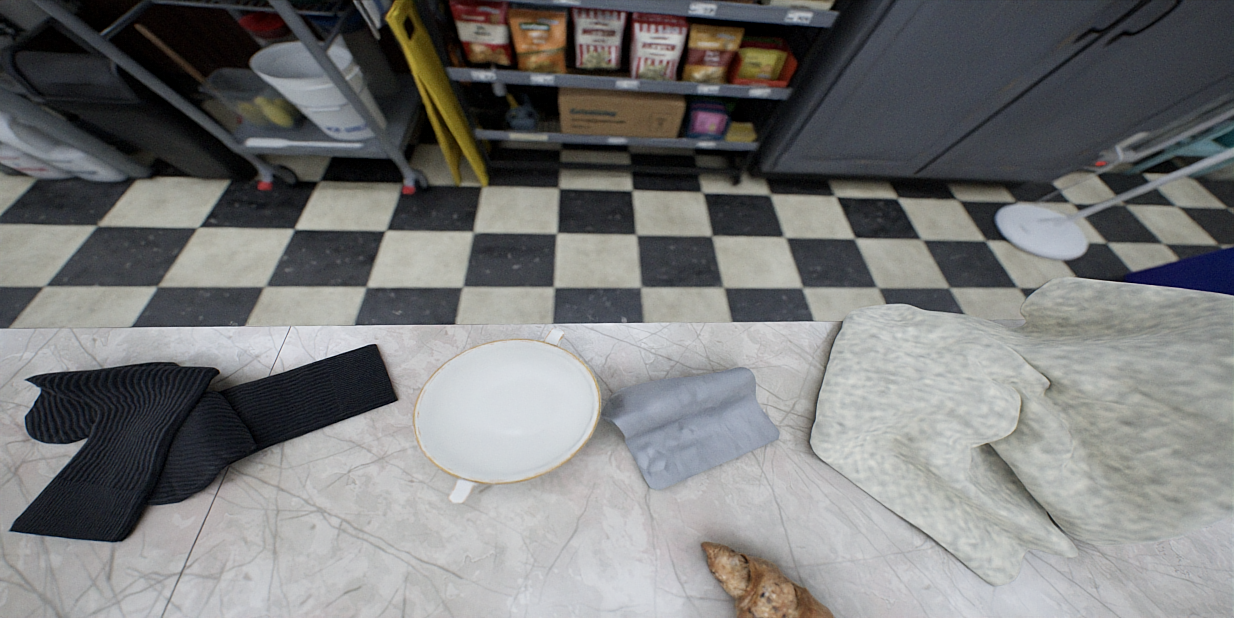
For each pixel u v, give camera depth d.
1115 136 1.271
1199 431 0.220
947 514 0.272
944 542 0.265
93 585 0.219
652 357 0.324
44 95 0.929
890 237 1.437
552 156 1.495
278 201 1.258
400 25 0.850
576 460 0.277
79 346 0.285
